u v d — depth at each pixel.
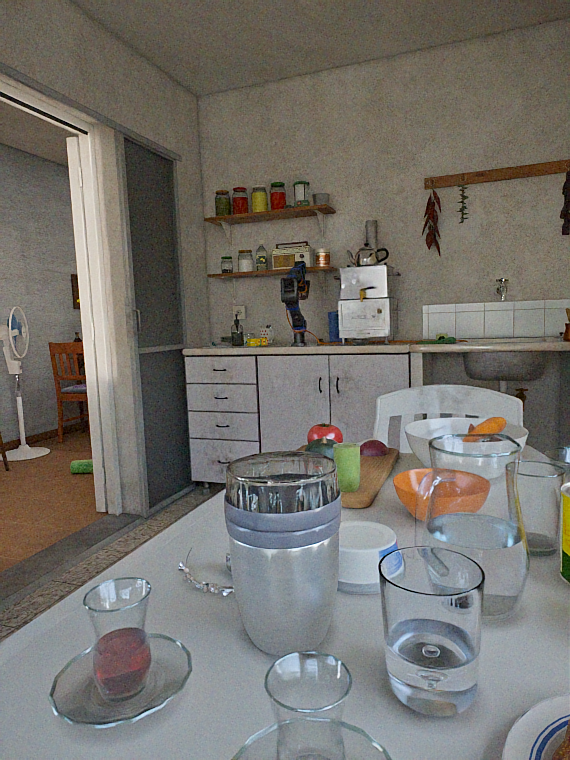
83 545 2.456
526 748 0.351
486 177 2.798
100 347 2.744
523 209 2.769
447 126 2.851
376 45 2.787
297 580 0.454
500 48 2.723
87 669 0.472
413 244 2.982
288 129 3.158
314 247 3.185
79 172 2.651
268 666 0.466
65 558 2.326
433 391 1.646
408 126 2.920
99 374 2.766
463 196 2.811
